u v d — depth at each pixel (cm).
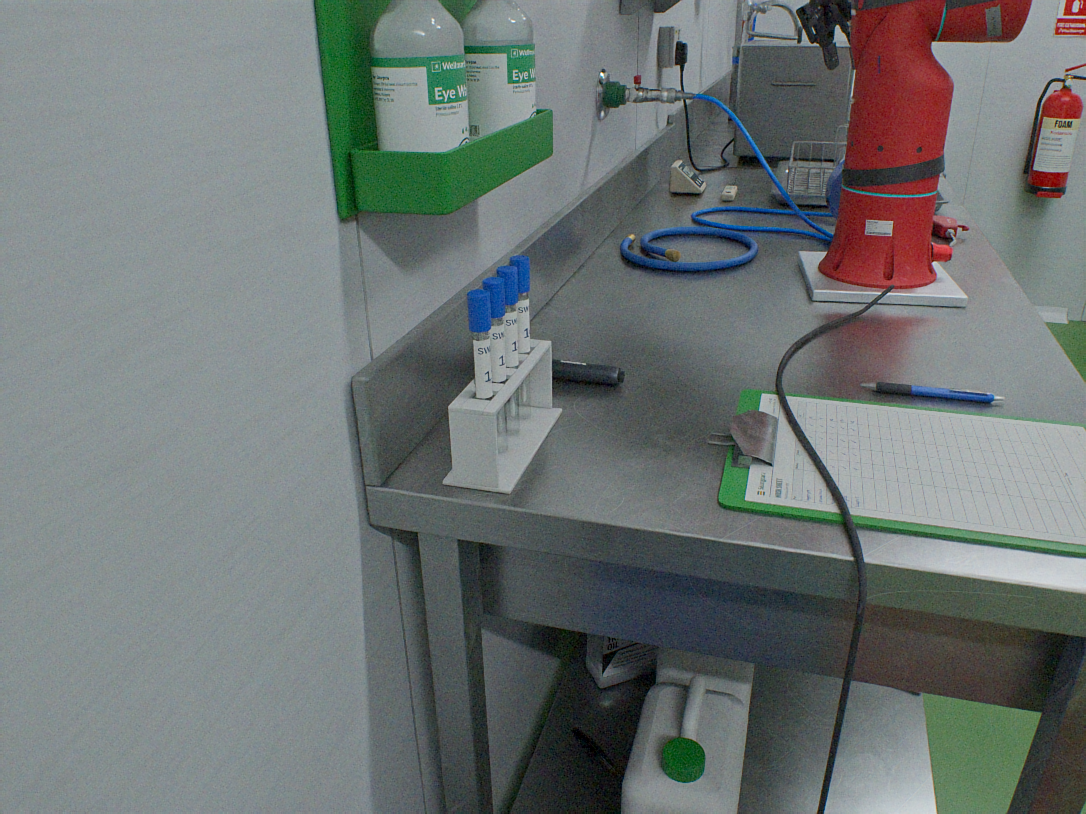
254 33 51.3
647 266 127.4
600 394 86.6
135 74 42.5
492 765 119.6
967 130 338.4
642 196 171.8
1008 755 150.7
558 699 137.0
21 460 38.6
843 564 60.9
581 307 111.4
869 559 60.3
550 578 80.3
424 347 76.2
